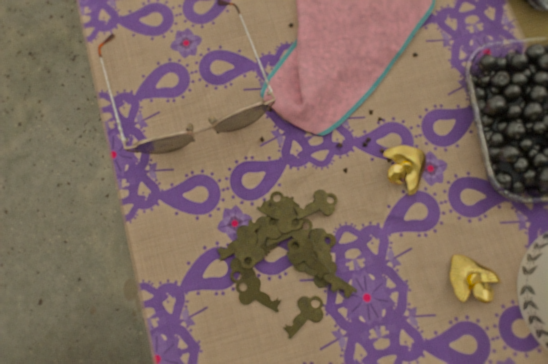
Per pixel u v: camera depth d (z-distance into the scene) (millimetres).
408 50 456
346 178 427
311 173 429
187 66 456
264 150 435
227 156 434
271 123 441
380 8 449
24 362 1176
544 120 405
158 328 399
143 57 459
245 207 422
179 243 416
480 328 395
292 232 408
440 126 437
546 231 413
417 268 407
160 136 398
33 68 1366
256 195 425
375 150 433
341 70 441
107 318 1198
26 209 1268
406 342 393
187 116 444
